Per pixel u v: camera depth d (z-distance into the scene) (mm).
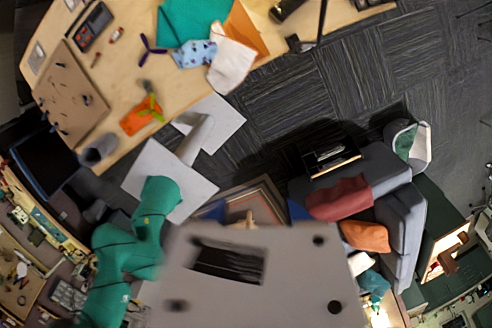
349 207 1188
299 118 1520
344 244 1694
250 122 1554
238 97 1450
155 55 545
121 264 454
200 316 66
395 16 1024
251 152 1698
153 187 723
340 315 63
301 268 84
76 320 1347
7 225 1127
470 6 780
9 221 1162
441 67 1161
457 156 1608
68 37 481
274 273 83
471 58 1043
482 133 1419
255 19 489
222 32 508
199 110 1498
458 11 853
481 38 875
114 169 1849
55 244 1508
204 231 105
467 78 1153
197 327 62
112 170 1857
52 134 1034
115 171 1862
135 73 574
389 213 1127
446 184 1824
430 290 2830
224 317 66
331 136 1419
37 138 903
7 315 664
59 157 1059
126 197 2054
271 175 1818
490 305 1683
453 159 1632
